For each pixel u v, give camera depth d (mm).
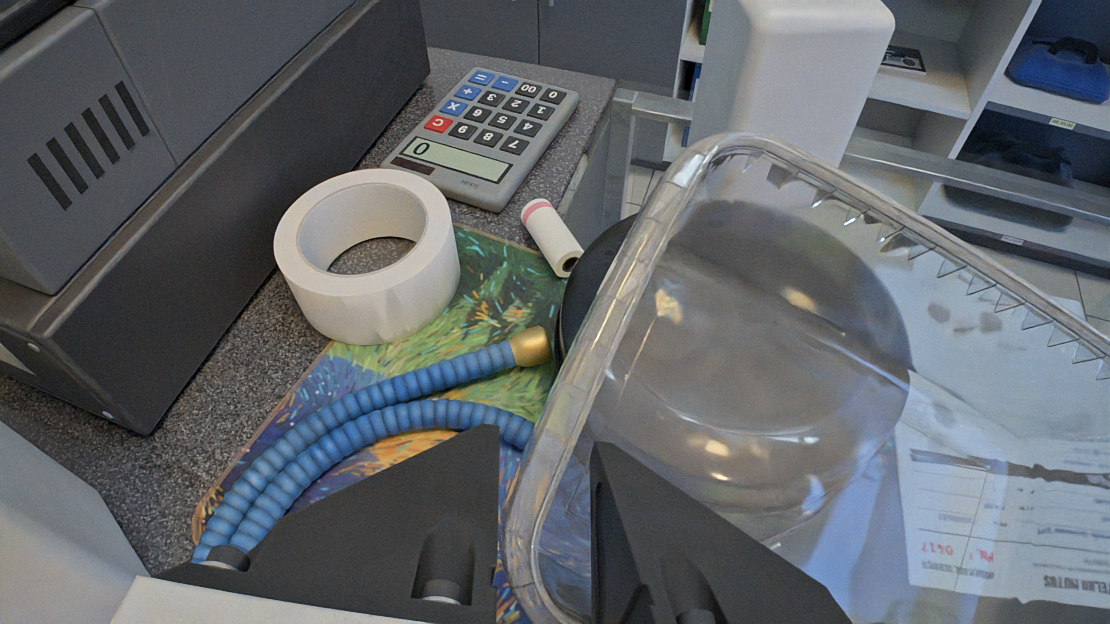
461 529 95
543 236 414
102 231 294
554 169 487
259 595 71
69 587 234
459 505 101
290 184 411
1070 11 1413
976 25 1452
